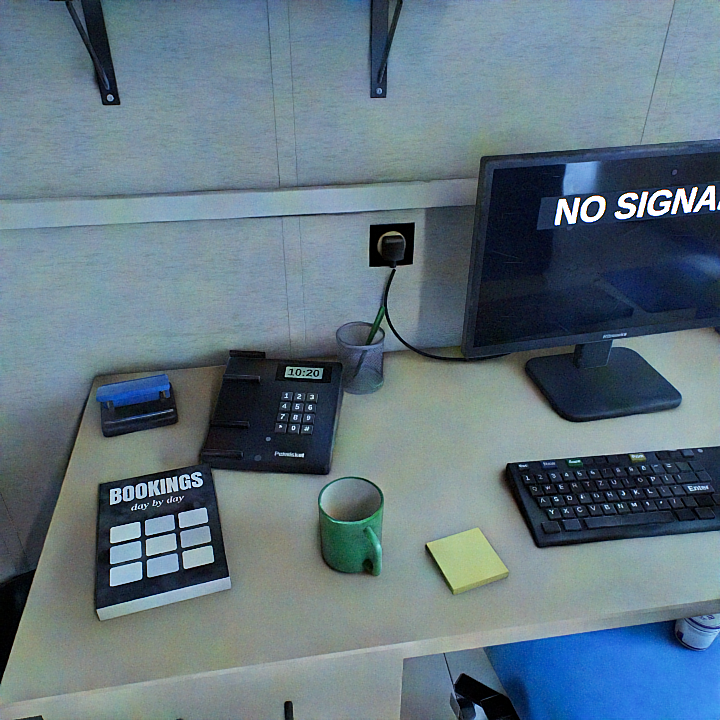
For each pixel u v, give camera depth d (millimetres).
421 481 964
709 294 1100
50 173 993
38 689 706
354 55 971
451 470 984
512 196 920
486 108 1044
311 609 786
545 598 801
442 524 897
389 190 1072
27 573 1369
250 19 925
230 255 1108
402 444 1032
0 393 1181
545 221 952
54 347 1149
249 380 1057
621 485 930
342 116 1015
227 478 967
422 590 809
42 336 1134
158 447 1023
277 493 943
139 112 967
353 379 1171
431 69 999
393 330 1204
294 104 995
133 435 1047
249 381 1059
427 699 1460
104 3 888
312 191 1053
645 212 983
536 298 1023
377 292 1192
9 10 877
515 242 961
